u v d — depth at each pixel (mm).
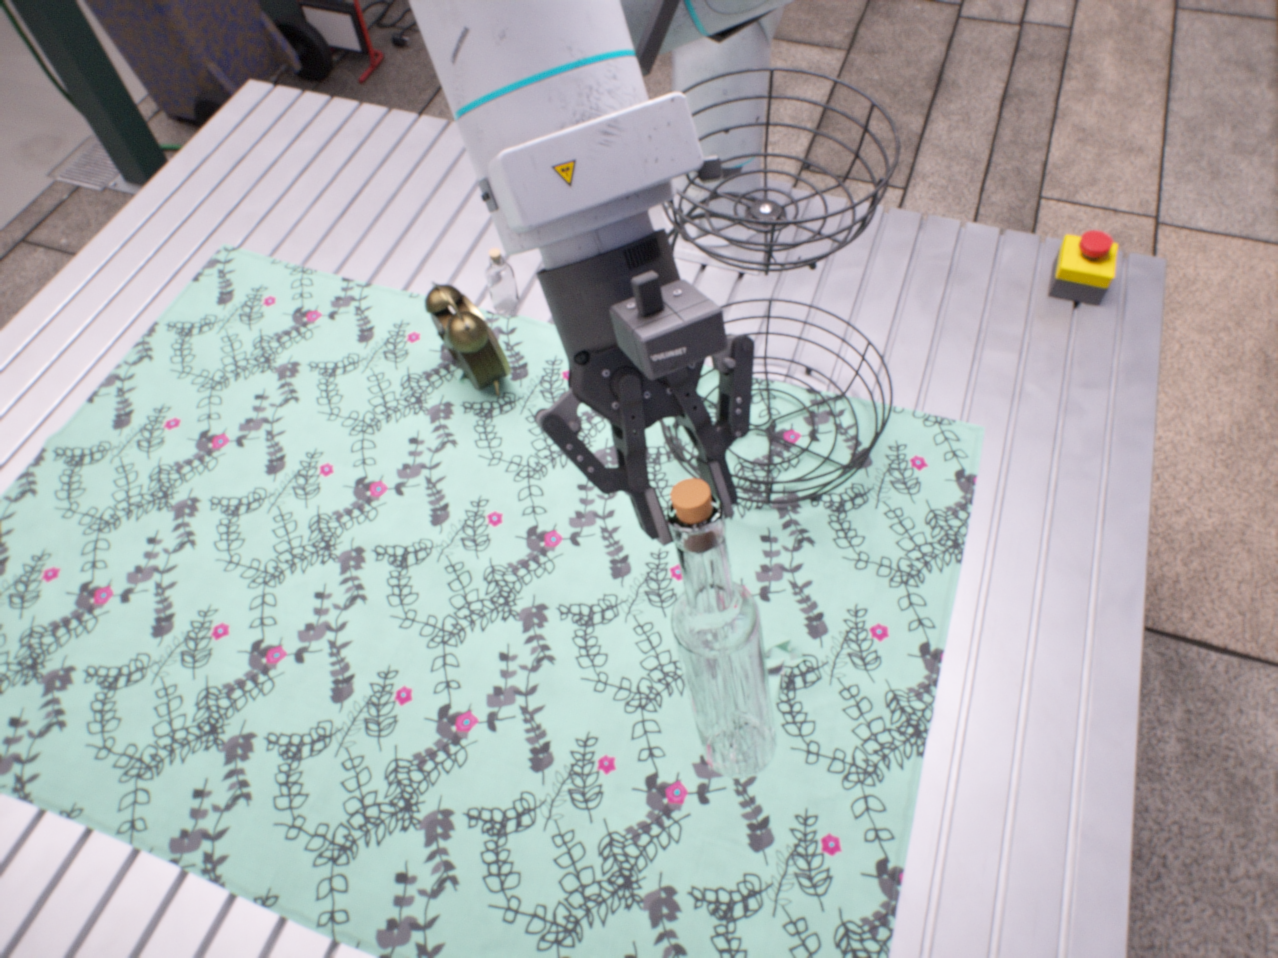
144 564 1066
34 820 914
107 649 1008
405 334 1256
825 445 1127
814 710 941
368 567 1053
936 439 1126
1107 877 846
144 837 895
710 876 856
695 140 428
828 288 1278
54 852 892
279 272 1333
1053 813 878
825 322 1242
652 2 484
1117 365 1191
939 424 1139
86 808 913
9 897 871
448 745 934
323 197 1425
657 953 822
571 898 850
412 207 1405
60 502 1119
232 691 975
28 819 910
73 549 1081
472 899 853
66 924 856
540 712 950
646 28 468
